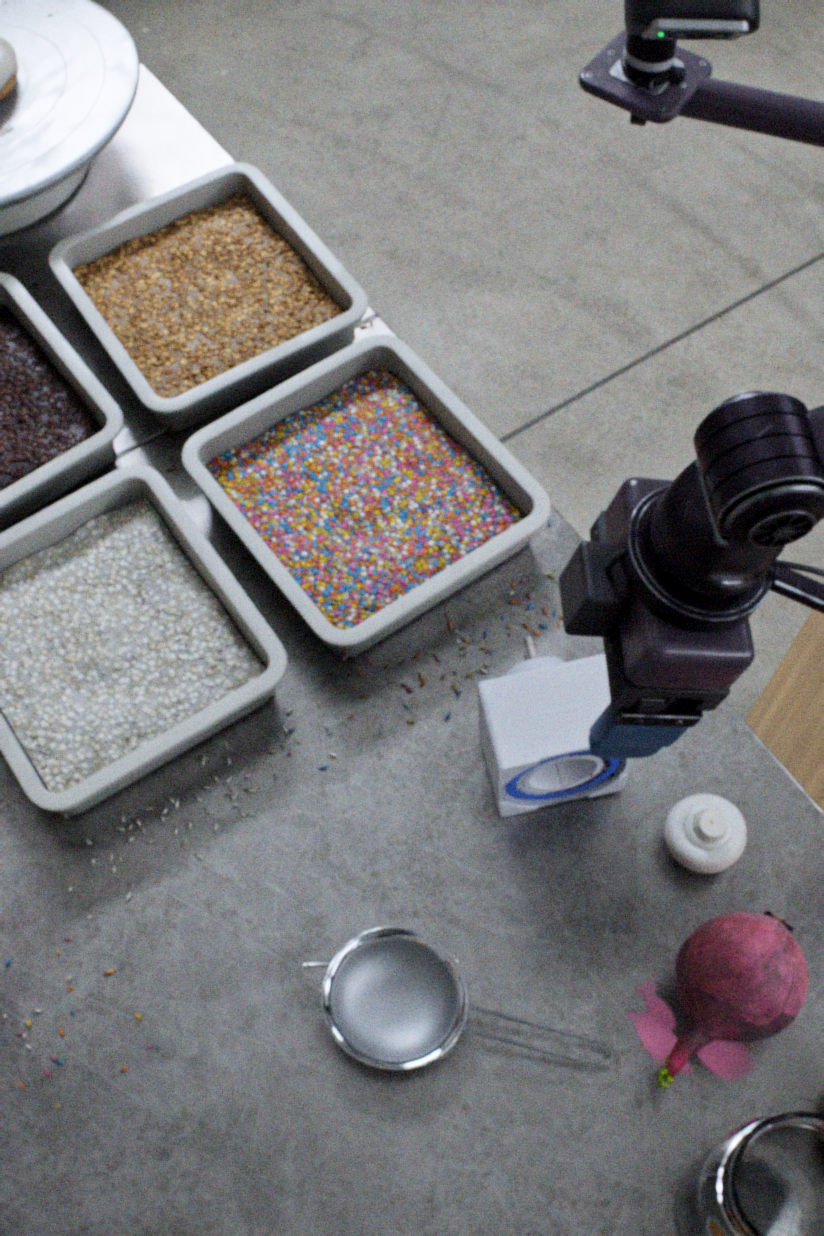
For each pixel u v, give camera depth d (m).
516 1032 0.779
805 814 0.846
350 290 0.989
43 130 1.013
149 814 0.840
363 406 0.963
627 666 0.644
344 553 0.905
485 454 0.929
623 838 0.838
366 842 0.834
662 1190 0.735
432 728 0.871
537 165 2.374
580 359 2.164
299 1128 0.750
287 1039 0.775
